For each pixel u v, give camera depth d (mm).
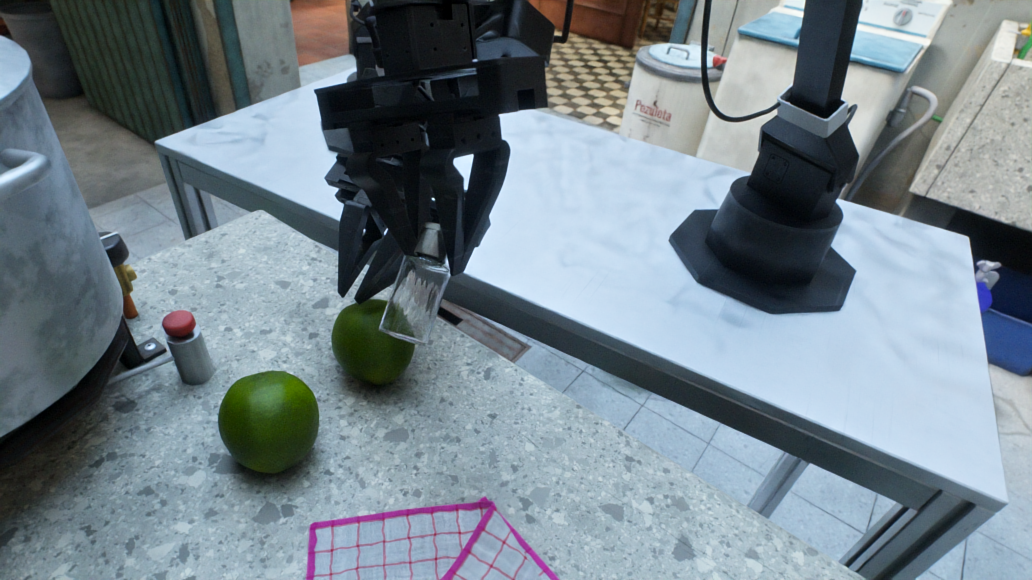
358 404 493
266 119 907
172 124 2390
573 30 4547
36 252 320
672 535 422
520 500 435
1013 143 1504
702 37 423
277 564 385
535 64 278
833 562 416
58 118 2766
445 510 421
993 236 2113
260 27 2146
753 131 1903
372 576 377
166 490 420
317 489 429
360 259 489
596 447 477
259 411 395
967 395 549
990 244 2130
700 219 750
